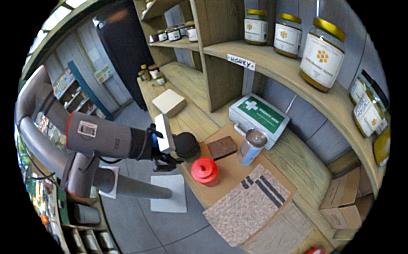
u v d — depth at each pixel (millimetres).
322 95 100
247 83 588
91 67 1173
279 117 355
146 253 516
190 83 697
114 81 1770
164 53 949
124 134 178
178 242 665
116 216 807
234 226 217
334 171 201
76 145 96
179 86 696
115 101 1986
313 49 76
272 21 219
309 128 356
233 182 316
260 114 377
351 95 72
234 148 357
